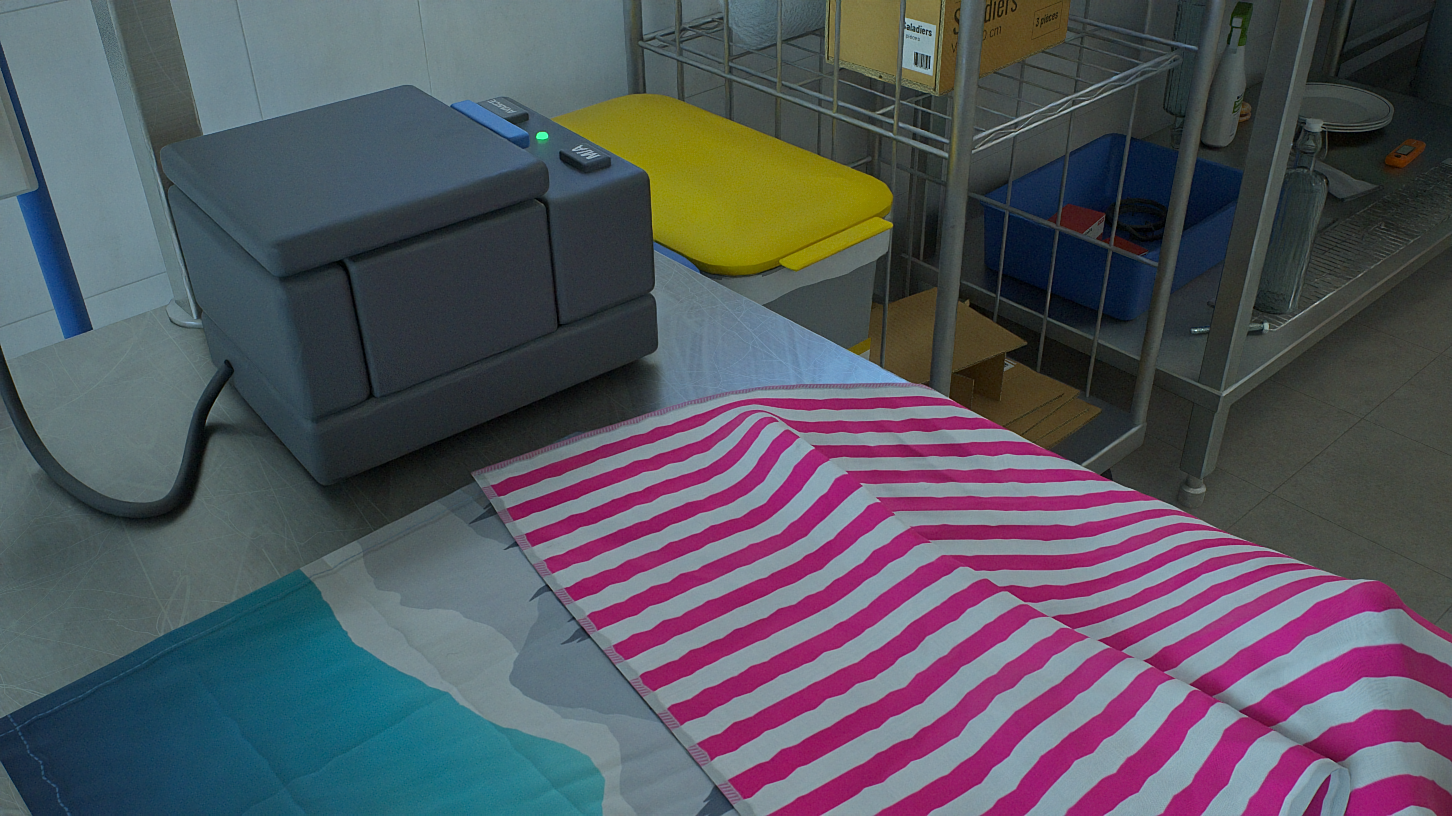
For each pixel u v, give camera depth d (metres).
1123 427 1.914
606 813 0.447
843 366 0.685
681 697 0.490
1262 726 0.426
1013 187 2.207
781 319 0.727
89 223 1.356
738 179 1.370
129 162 1.359
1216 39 1.606
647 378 0.678
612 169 0.634
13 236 1.311
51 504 0.598
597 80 1.729
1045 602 0.530
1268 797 0.408
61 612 0.537
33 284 1.343
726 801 0.451
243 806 0.452
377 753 0.471
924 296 1.992
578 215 0.617
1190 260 2.117
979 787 0.452
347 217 0.549
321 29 1.442
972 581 0.525
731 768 0.461
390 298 0.572
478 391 0.625
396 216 0.558
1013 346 1.864
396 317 0.578
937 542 0.564
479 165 0.591
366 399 0.593
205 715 0.487
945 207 1.389
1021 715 0.465
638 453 0.620
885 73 1.526
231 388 0.677
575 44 1.681
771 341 0.707
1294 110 1.671
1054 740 0.453
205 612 0.536
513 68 1.632
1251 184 1.730
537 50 1.645
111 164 1.347
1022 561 0.552
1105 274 1.868
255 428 0.646
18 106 1.045
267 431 0.644
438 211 0.570
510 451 0.626
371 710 0.488
